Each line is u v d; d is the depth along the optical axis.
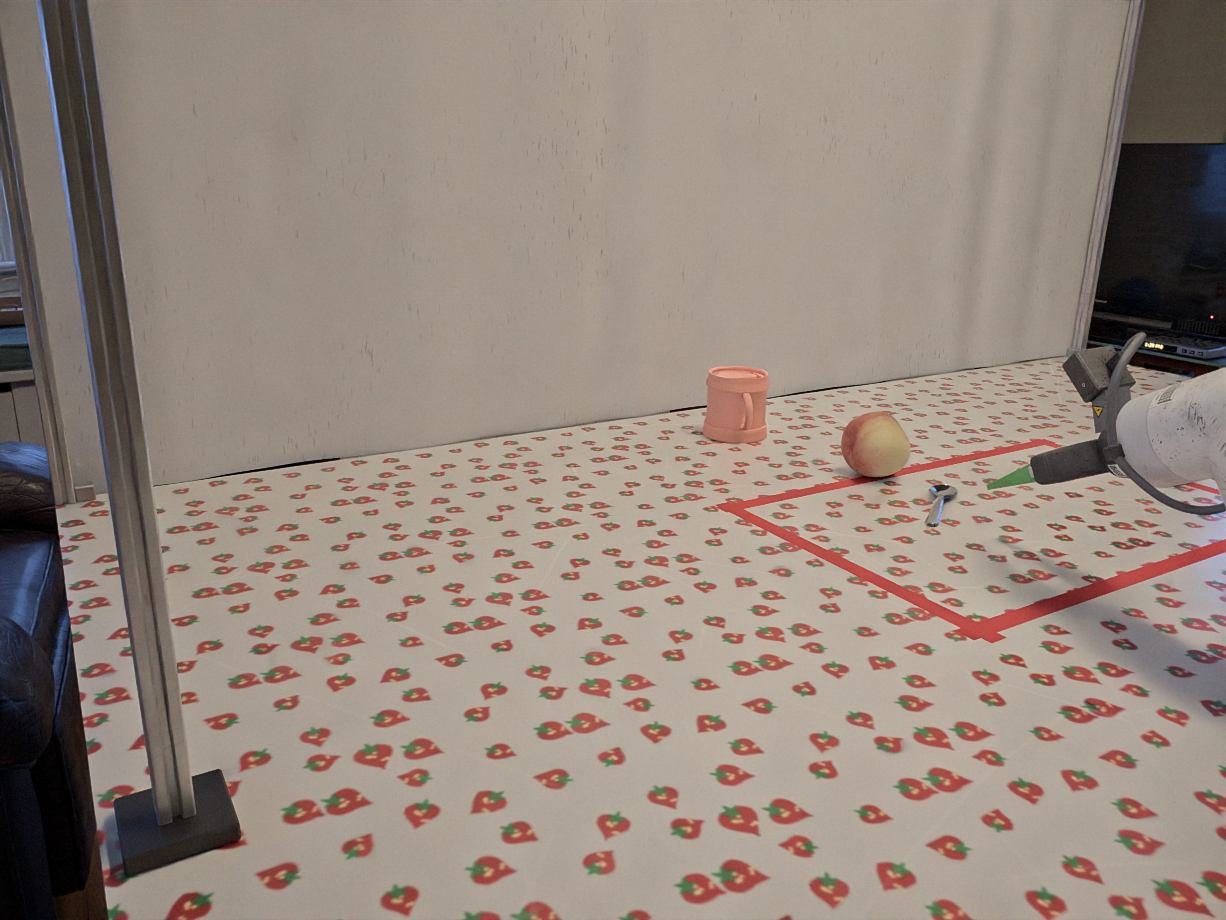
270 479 1.129
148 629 0.502
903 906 0.500
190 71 1.012
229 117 1.044
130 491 0.480
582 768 0.607
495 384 1.305
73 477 1.063
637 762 0.614
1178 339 3.348
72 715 1.395
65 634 1.555
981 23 1.600
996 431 1.400
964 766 0.618
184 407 1.093
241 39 1.031
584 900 0.499
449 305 1.234
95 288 0.443
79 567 0.882
